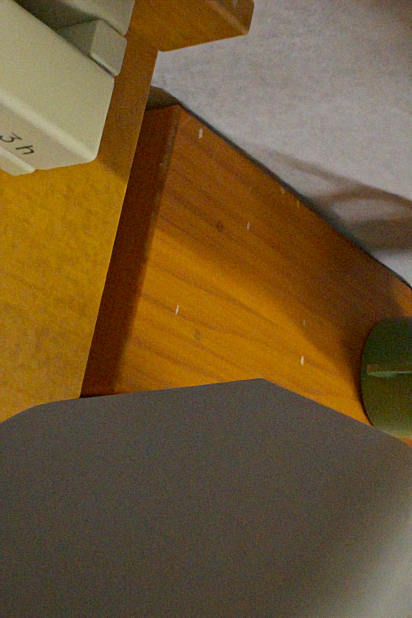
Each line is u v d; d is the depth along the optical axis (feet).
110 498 0.242
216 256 2.237
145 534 0.229
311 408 0.326
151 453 0.270
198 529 0.236
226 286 2.255
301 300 2.434
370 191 2.399
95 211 1.809
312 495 0.266
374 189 2.388
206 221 2.219
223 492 0.257
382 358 2.548
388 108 2.091
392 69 1.973
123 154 1.860
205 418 0.301
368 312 2.621
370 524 0.263
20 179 1.698
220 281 2.243
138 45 1.895
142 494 0.247
